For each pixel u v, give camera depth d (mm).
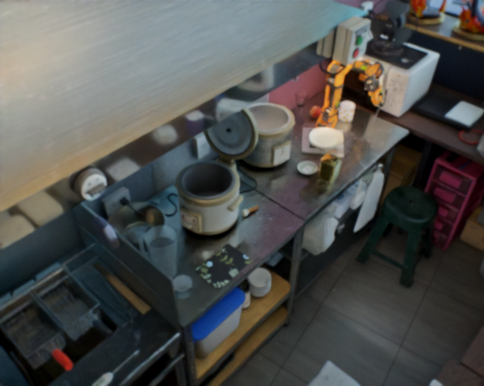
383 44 2765
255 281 2387
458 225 3072
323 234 2377
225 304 2124
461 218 2957
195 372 2043
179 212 2193
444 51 2909
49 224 1869
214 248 2036
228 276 1925
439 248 3090
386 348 2579
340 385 1602
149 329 1751
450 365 1659
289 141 2376
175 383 2327
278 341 2604
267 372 2475
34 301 1701
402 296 2824
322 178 2361
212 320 2064
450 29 2895
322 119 2496
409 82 2622
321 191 2303
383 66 2656
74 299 1794
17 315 1793
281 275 2755
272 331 2544
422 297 2820
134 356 1674
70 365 1419
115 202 2041
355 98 2919
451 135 2642
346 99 2911
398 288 2865
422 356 2548
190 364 1969
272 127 2519
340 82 2343
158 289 1678
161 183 2265
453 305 2782
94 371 1634
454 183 2752
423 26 2927
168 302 1672
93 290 1853
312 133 2318
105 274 1926
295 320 2699
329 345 2589
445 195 2833
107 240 1661
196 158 2375
